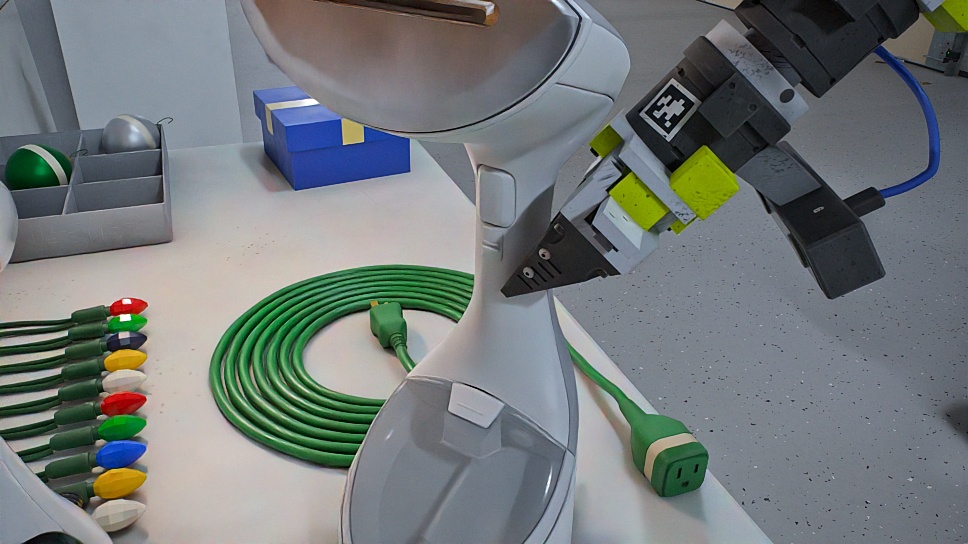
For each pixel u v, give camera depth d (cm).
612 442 54.9
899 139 349.2
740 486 154.7
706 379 186.0
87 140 97.9
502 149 35.1
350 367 62.1
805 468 159.8
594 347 65.5
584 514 48.9
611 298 218.7
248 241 81.2
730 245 250.2
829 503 151.3
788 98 34.2
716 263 238.9
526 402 41.5
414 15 26.2
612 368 62.9
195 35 146.0
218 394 57.4
